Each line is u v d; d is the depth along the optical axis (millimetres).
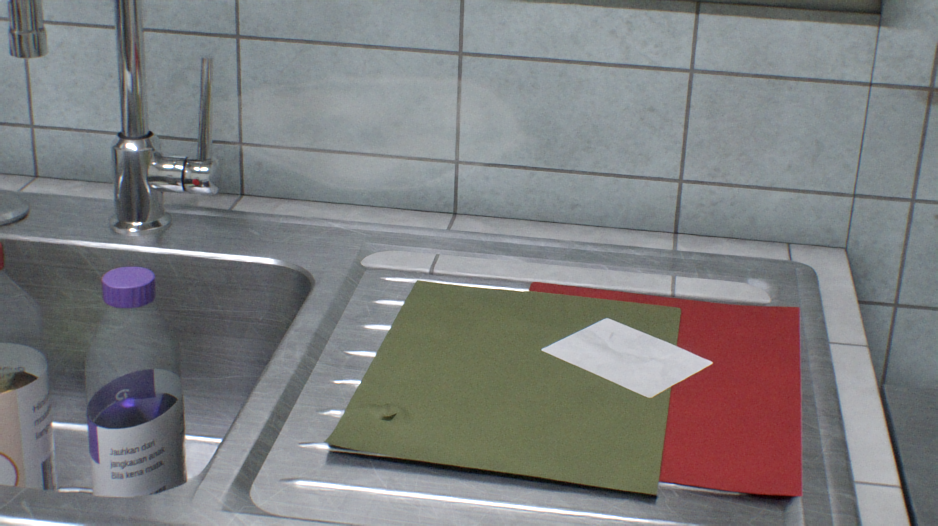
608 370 1052
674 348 1089
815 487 914
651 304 1160
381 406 988
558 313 1138
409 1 1251
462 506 891
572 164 1287
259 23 1278
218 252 1216
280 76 1295
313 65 1286
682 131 1261
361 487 902
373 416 981
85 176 1360
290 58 1287
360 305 1147
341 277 1179
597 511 886
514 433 967
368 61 1277
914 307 1293
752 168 1265
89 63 1316
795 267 1232
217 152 1332
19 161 1364
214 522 854
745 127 1252
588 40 1242
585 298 1166
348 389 1021
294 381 1020
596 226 1307
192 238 1242
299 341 1072
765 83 1235
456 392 1016
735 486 917
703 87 1244
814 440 968
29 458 1026
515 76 1264
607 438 965
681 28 1227
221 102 1312
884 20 1200
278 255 1215
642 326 1123
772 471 932
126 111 1216
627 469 930
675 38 1231
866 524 882
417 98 1284
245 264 1211
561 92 1263
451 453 942
